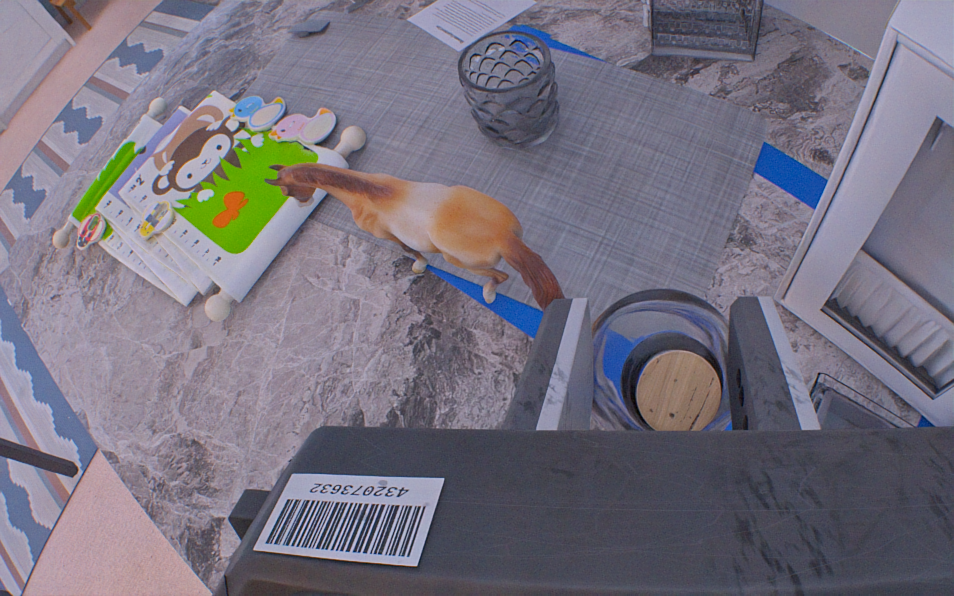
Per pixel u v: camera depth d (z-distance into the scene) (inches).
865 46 20.58
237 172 24.31
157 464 21.51
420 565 2.41
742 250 19.58
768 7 22.58
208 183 24.42
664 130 21.39
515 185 21.80
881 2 17.87
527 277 16.83
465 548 2.44
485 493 2.67
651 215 20.48
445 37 24.86
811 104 20.73
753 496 2.38
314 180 16.56
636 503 2.48
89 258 25.67
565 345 4.49
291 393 21.19
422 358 20.61
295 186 17.04
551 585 2.23
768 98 21.13
